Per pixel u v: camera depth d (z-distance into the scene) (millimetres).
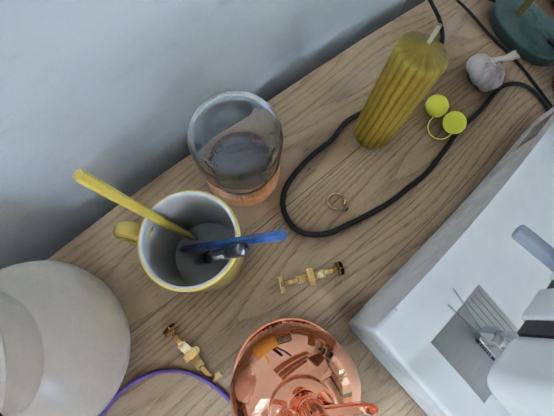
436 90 416
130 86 269
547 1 524
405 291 252
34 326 172
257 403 207
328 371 217
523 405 119
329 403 198
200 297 310
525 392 118
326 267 330
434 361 226
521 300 245
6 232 285
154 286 310
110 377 209
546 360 119
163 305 305
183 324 301
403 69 253
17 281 190
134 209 206
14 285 187
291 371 213
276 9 322
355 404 196
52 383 171
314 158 368
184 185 345
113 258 315
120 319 236
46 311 185
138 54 249
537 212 273
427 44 243
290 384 200
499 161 381
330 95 398
